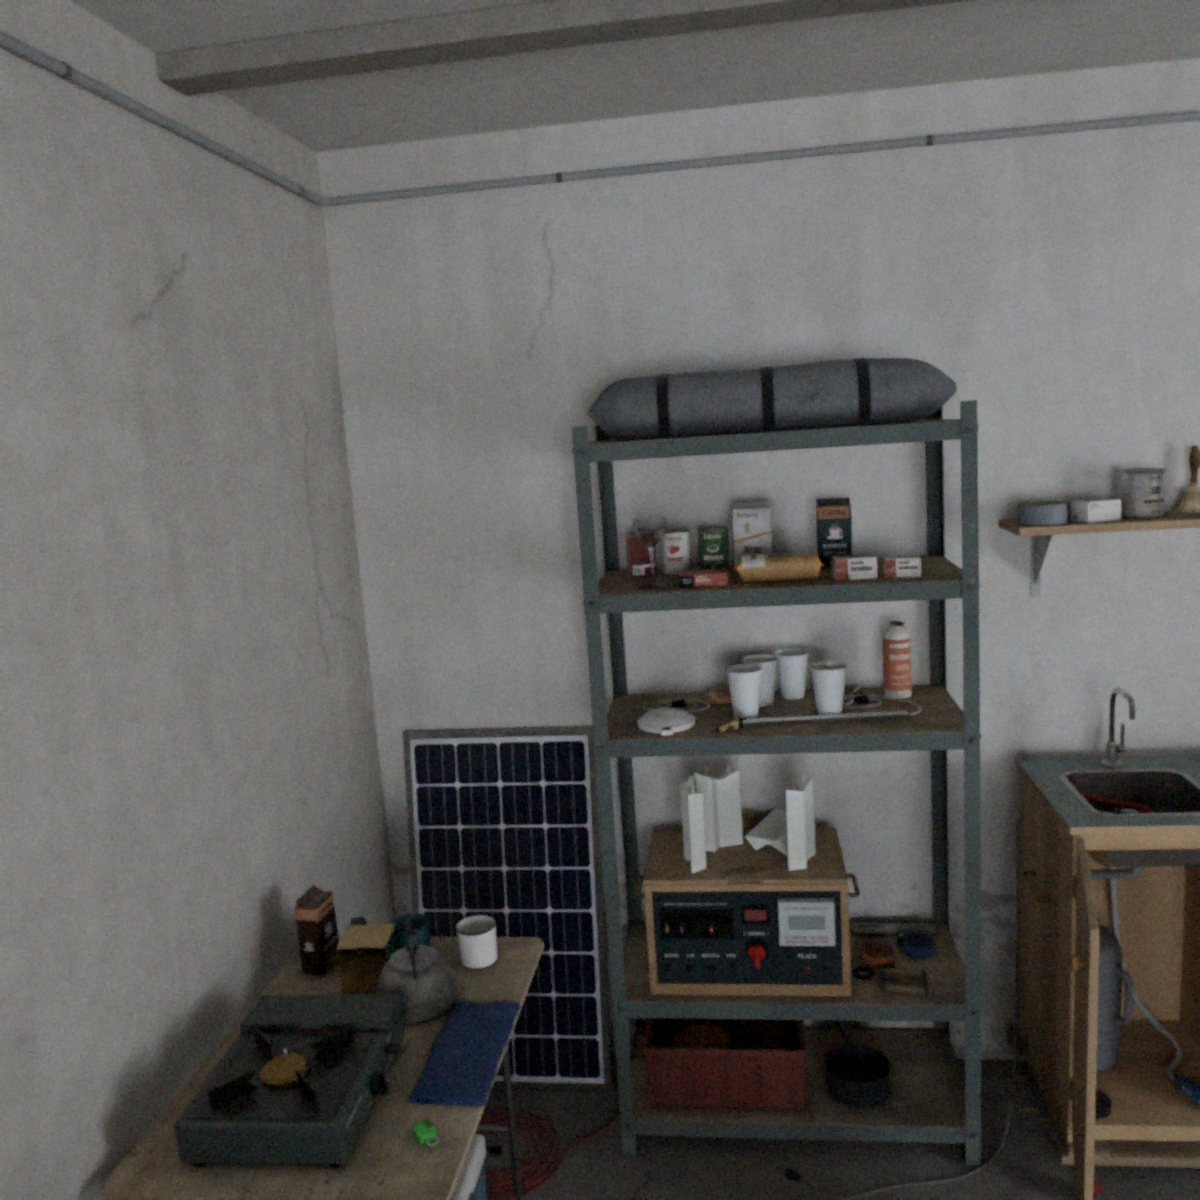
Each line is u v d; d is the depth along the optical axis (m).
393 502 2.763
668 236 2.552
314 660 2.498
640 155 2.529
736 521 2.502
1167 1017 2.617
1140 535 2.521
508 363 2.659
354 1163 1.566
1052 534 2.357
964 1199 2.310
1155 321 2.435
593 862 2.772
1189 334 2.429
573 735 2.771
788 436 2.188
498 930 2.815
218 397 2.090
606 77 2.219
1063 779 2.404
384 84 2.166
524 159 2.568
